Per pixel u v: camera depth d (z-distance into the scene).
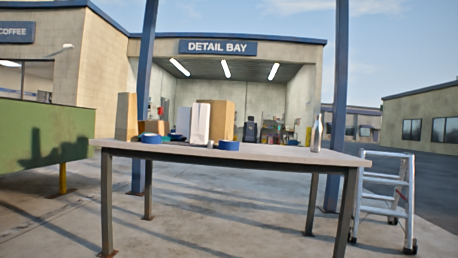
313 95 6.445
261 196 2.832
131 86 7.260
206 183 3.304
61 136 1.965
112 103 6.246
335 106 2.348
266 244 1.601
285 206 2.487
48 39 4.807
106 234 1.253
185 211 2.149
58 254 1.202
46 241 1.316
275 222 2.023
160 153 1.222
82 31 4.730
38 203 1.882
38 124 1.700
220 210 2.255
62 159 1.991
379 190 3.333
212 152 1.144
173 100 11.708
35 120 1.669
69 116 2.053
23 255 1.156
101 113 5.760
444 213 2.320
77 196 2.194
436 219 2.130
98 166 3.737
